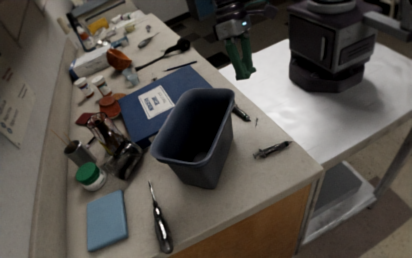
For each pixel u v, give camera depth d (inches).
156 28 51.62
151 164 23.93
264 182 18.78
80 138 31.16
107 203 21.34
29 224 18.15
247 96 28.78
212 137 23.63
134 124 27.02
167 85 30.58
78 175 23.08
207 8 135.88
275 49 34.05
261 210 19.19
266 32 107.18
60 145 28.63
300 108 24.84
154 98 29.40
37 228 17.80
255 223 20.73
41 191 20.70
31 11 41.09
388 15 89.66
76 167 27.32
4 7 29.97
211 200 19.15
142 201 21.18
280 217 22.16
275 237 26.28
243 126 23.57
